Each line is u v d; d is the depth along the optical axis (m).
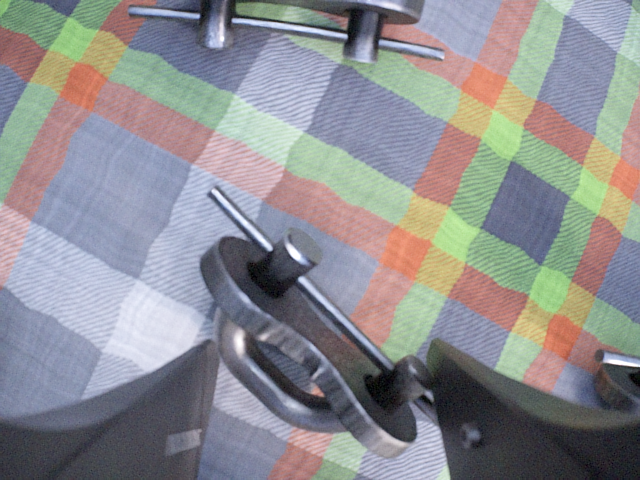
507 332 0.171
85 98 0.161
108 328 0.160
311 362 0.137
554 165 0.175
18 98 0.159
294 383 0.164
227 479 0.162
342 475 0.165
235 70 0.166
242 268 0.137
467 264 0.170
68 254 0.159
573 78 0.177
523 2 0.176
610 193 0.176
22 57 0.159
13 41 0.159
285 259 0.131
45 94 0.160
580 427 0.061
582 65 0.177
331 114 0.168
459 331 0.170
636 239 0.177
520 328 0.172
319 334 0.144
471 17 0.174
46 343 0.158
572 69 0.177
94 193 0.161
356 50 0.154
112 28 0.162
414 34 0.171
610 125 0.177
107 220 0.161
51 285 0.158
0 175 0.158
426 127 0.171
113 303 0.160
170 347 0.161
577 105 0.176
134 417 0.085
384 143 0.169
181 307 0.162
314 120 0.167
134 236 0.161
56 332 0.158
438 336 0.169
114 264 0.161
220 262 0.130
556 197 0.174
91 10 0.162
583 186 0.175
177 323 0.162
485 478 0.096
